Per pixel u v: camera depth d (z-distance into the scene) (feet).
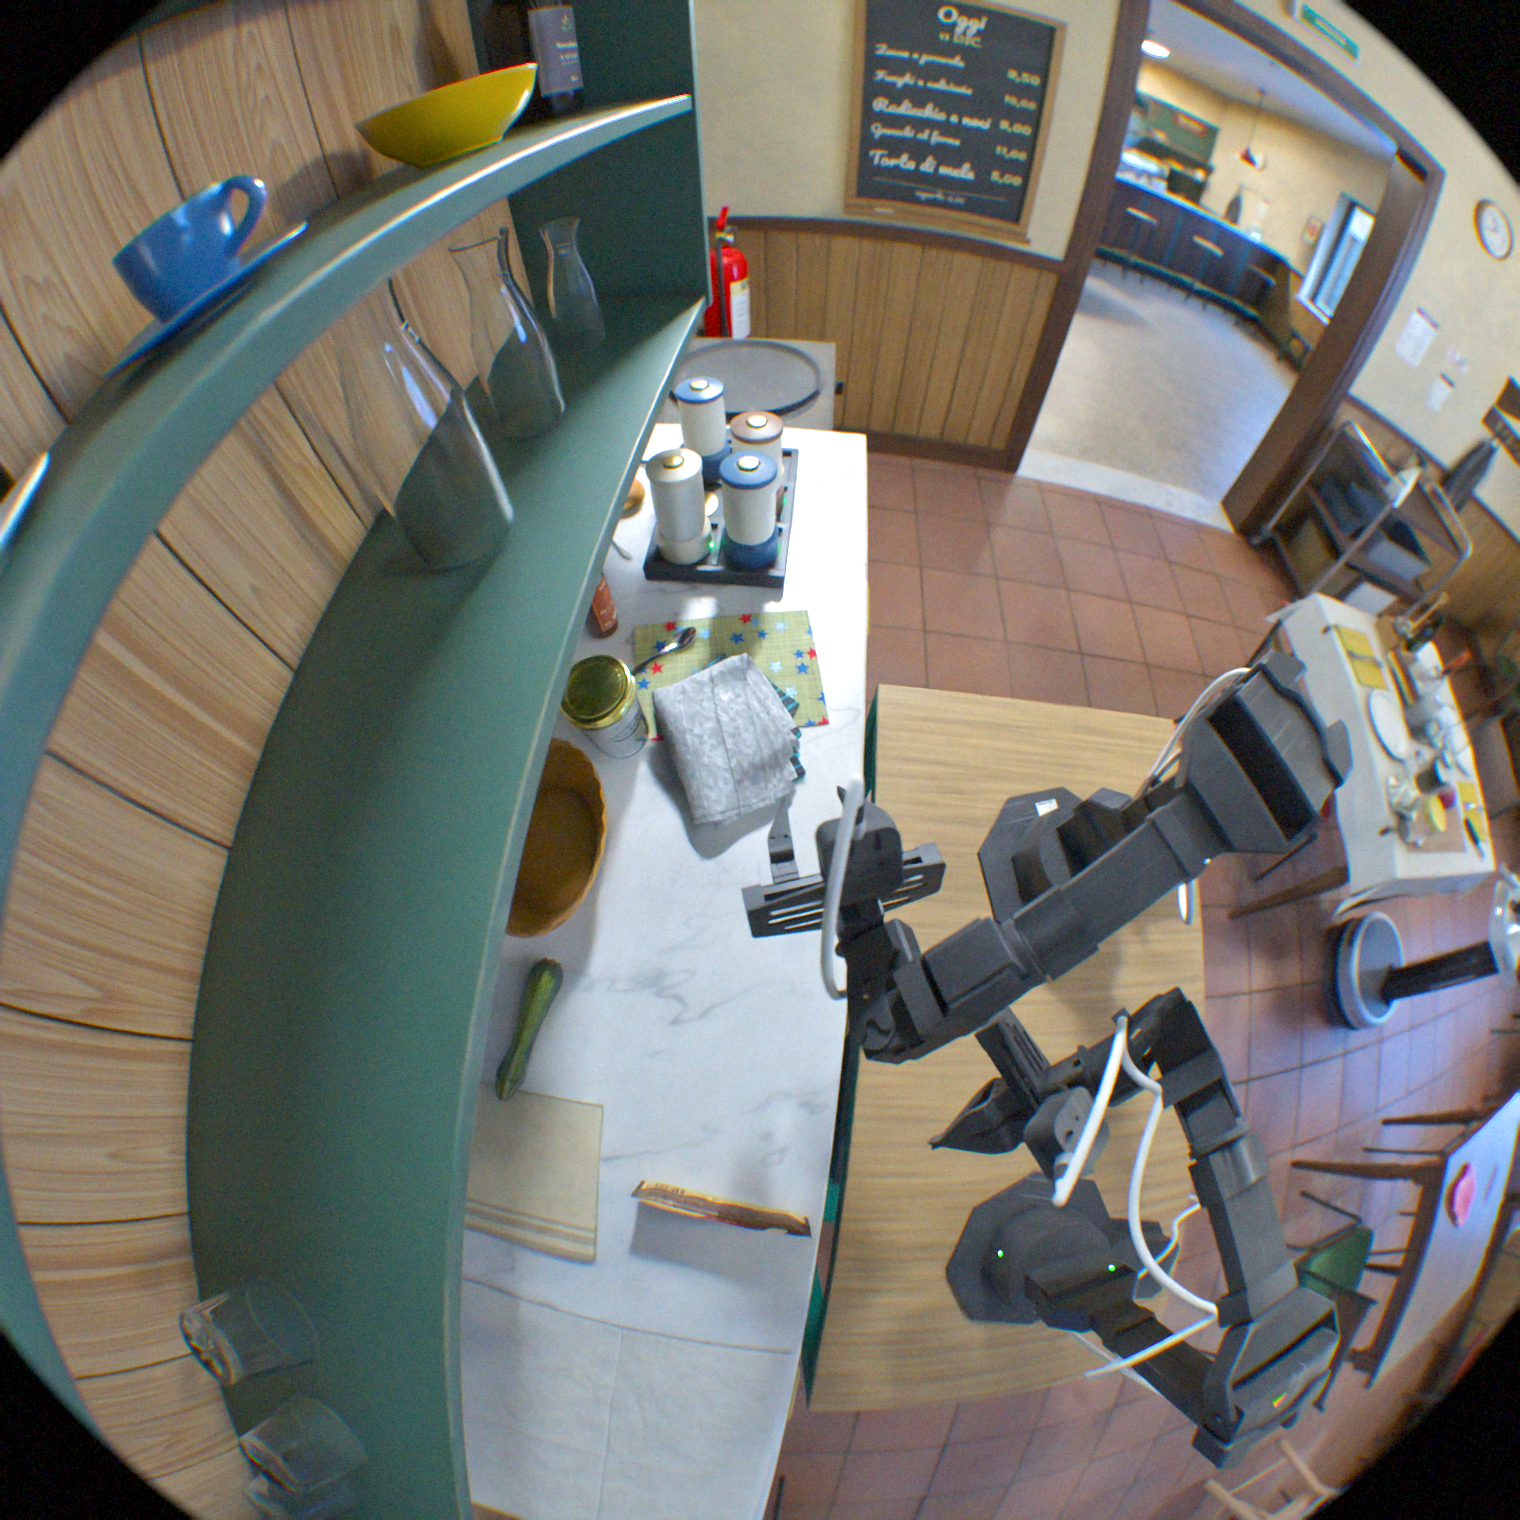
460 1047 0.924
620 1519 0.864
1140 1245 0.699
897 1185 1.699
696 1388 1.302
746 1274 1.559
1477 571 5.004
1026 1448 2.389
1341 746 0.795
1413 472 3.507
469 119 0.656
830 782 2.361
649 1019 1.985
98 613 0.249
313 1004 0.940
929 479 7.418
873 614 6.412
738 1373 1.336
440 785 1.147
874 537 6.922
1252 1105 3.887
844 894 1.105
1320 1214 3.013
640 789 2.365
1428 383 3.079
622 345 1.892
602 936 2.116
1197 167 11.250
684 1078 1.893
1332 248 7.290
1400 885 2.606
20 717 0.180
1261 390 9.969
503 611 1.336
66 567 0.207
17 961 0.406
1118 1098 0.995
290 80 0.405
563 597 1.346
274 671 1.214
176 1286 0.479
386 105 0.769
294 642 1.276
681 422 2.750
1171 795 1.382
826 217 4.642
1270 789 0.855
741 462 2.295
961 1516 1.907
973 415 6.800
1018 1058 1.136
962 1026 1.037
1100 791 1.753
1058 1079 1.089
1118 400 8.713
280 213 0.702
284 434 1.060
